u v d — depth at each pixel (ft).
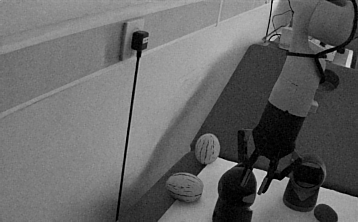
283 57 6.622
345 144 5.334
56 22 2.979
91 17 3.224
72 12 3.116
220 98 5.935
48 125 3.205
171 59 5.037
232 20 6.902
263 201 4.450
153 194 4.323
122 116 4.280
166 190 4.417
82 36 3.011
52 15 2.918
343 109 5.805
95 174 4.069
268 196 4.552
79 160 3.741
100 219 4.398
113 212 4.646
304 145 5.318
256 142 3.076
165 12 4.144
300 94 2.858
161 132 5.334
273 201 4.468
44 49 2.670
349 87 6.140
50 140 3.275
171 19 4.313
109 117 4.044
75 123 3.540
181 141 6.112
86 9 3.265
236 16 6.428
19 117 2.876
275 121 2.923
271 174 3.063
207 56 6.204
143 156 5.013
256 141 3.076
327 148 5.286
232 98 5.927
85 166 3.861
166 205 4.179
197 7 4.873
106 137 4.088
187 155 5.159
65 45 2.859
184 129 6.097
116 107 4.120
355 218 4.355
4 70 2.388
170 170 4.805
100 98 3.807
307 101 2.885
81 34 2.994
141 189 5.212
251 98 5.933
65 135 3.448
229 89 6.066
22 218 3.167
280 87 2.908
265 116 2.979
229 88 6.082
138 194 5.166
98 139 3.958
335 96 5.998
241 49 7.890
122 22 3.462
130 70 4.187
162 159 5.605
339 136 5.437
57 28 2.811
